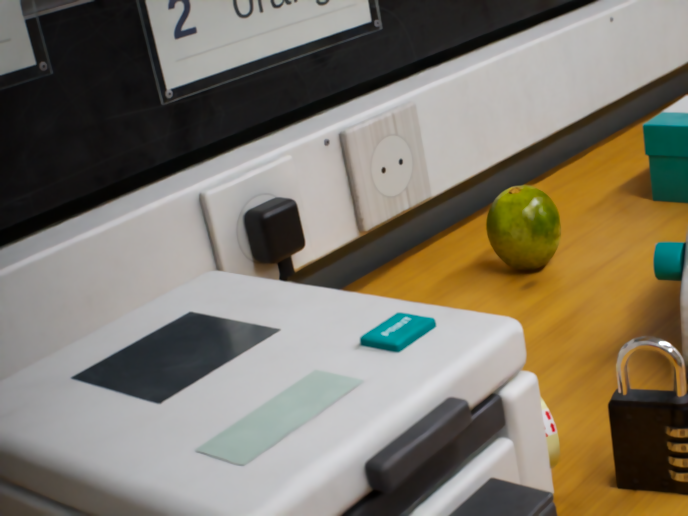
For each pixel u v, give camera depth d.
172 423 0.489
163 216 0.746
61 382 0.547
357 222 0.893
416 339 0.529
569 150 1.243
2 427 0.510
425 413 0.484
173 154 0.779
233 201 0.780
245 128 0.826
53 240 0.698
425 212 1.068
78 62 0.710
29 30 0.680
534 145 1.190
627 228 0.997
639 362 0.764
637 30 1.181
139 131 0.754
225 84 0.806
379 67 0.927
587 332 0.819
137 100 0.749
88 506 0.471
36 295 0.680
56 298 0.691
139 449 0.472
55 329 0.694
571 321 0.840
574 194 1.103
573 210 1.061
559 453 0.637
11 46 0.671
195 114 0.789
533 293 0.898
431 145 0.949
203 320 0.591
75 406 0.519
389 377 0.499
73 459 0.473
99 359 0.566
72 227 0.718
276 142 0.836
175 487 0.439
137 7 0.738
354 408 0.477
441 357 0.509
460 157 0.981
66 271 0.694
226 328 0.576
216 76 0.798
